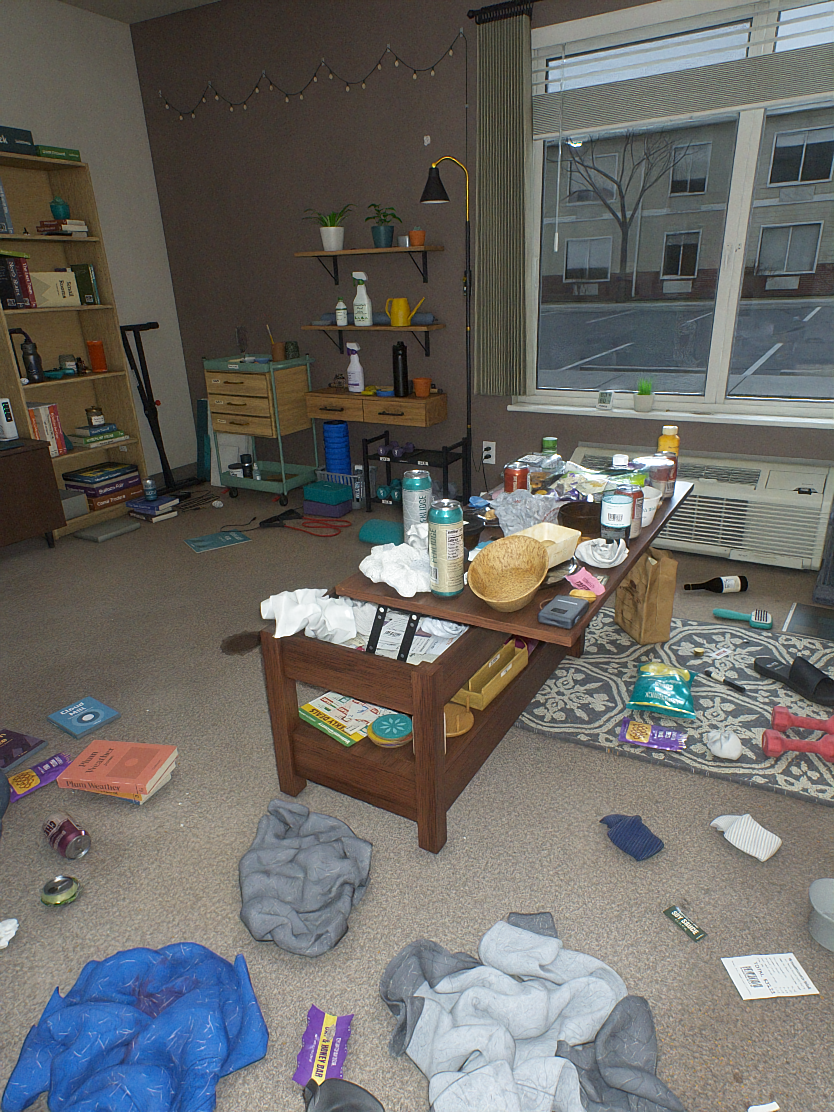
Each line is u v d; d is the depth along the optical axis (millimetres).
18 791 1863
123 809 1795
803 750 1865
